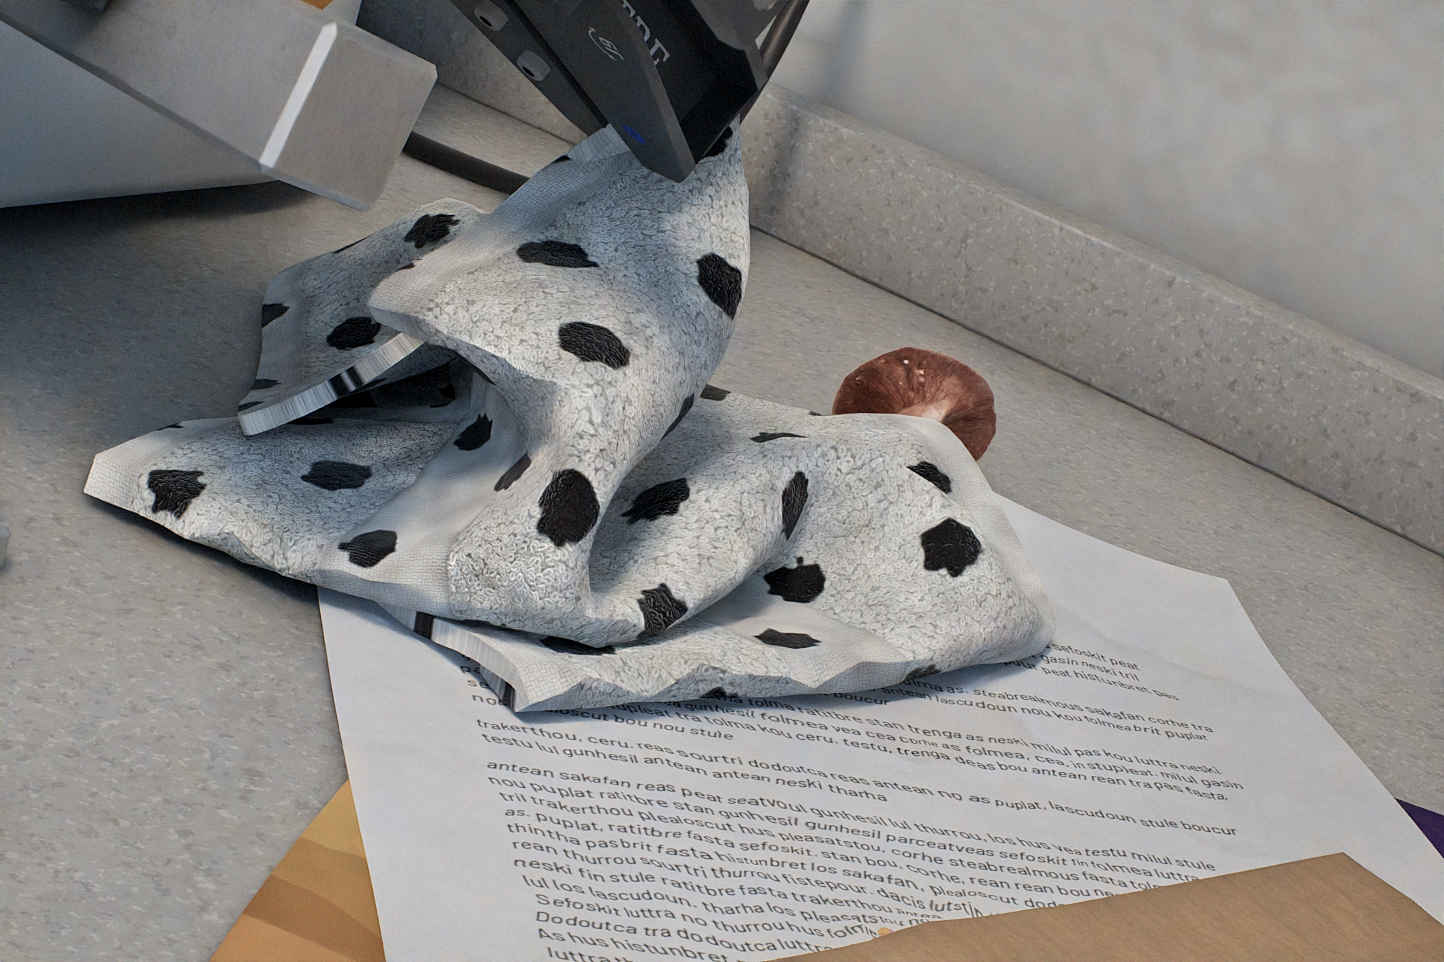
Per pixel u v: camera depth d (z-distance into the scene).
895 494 0.523
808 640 0.505
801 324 0.730
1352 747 0.559
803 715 0.498
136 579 0.479
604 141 0.507
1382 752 0.561
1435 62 0.707
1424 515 0.697
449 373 0.605
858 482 0.520
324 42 0.393
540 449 0.477
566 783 0.449
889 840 0.460
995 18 0.782
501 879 0.414
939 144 0.799
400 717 0.454
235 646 0.466
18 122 0.605
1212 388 0.727
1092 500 0.661
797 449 0.513
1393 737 0.570
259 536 0.486
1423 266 0.718
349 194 0.408
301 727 0.446
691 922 0.418
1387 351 0.728
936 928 0.424
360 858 0.409
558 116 0.841
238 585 0.489
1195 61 0.748
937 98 0.797
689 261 0.501
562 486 0.457
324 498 0.499
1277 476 0.721
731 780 0.466
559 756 0.457
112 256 0.633
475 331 0.467
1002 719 0.519
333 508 0.496
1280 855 0.497
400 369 0.543
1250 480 0.711
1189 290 0.727
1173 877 0.476
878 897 0.440
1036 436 0.695
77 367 0.564
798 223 0.796
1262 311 0.717
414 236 0.598
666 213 0.507
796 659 0.492
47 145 0.616
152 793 0.412
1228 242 0.751
